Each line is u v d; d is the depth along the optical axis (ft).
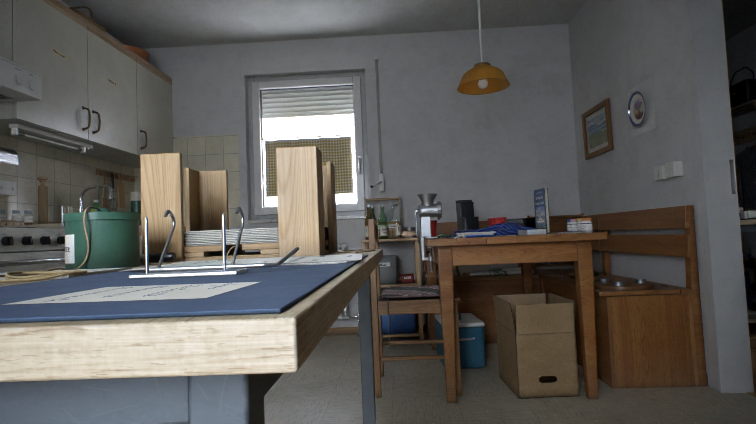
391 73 13.064
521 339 7.398
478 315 11.185
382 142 12.979
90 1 10.721
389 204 12.886
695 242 7.711
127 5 10.964
